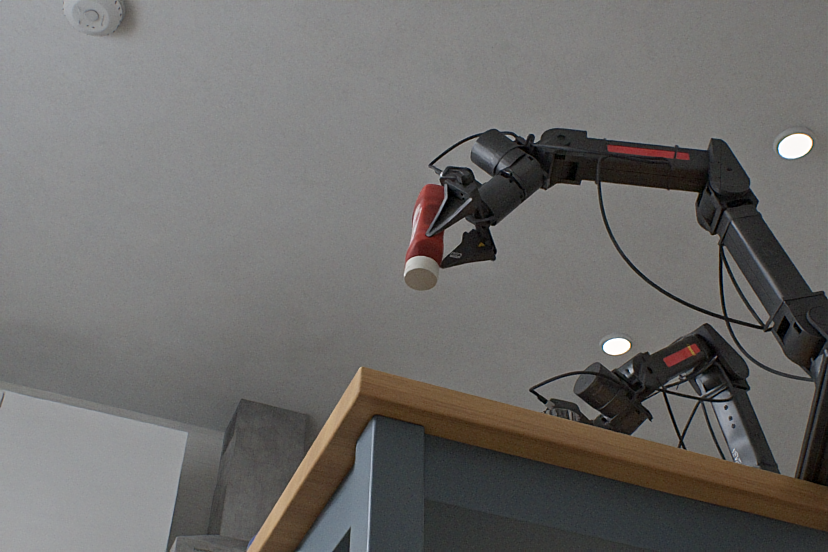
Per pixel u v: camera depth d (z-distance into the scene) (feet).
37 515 10.496
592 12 8.580
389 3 8.557
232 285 11.141
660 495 4.429
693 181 5.233
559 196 10.096
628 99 9.224
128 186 10.116
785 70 8.963
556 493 4.225
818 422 4.290
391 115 9.410
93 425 11.345
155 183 10.080
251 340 11.819
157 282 11.130
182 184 10.082
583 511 4.220
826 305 4.581
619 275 10.901
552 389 12.381
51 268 11.003
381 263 10.842
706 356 6.060
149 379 12.400
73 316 11.573
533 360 11.982
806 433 4.483
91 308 11.467
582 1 8.506
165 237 10.624
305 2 8.567
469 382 12.314
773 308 4.710
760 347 11.724
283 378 12.331
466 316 11.435
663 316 11.368
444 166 9.844
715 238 10.472
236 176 9.992
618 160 5.194
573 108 9.310
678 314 11.338
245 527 11.575
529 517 4.100
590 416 12.769
